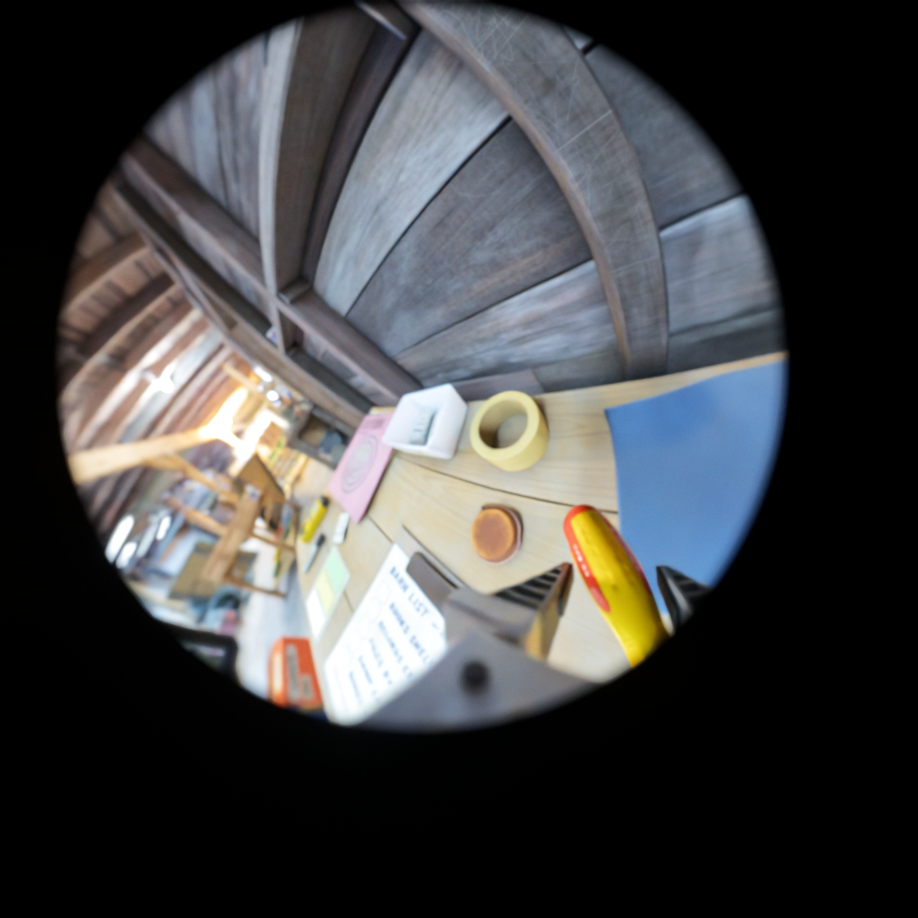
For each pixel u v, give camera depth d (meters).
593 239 0.121
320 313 0.499
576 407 0.211
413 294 0.368
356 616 0.182
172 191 0.243
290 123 0.115
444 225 0.239
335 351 0.517
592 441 0.171
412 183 0.205
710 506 0.057
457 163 0.168
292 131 0.125
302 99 0.099
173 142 0.182
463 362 0.472
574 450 0.181
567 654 0.058
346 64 0.088
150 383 1.460
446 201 0.211
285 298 0.430
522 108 0.068
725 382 0.082
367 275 0.375
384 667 0.107
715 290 0.108
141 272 0.865
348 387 1.092
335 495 0.489
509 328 0.333
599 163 0.072
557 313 0.264
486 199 0.190
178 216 0.444
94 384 0.752
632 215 0.083
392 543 0.261
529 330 0.315
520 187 0.164
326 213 0.285
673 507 0.078
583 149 0.071
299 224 0.288
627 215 0.085
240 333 1.582
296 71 0.070
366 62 0.094
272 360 1.758
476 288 0.301
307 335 0.786
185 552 3.229
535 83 0.053
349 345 0.537
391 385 0.596
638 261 0.102
